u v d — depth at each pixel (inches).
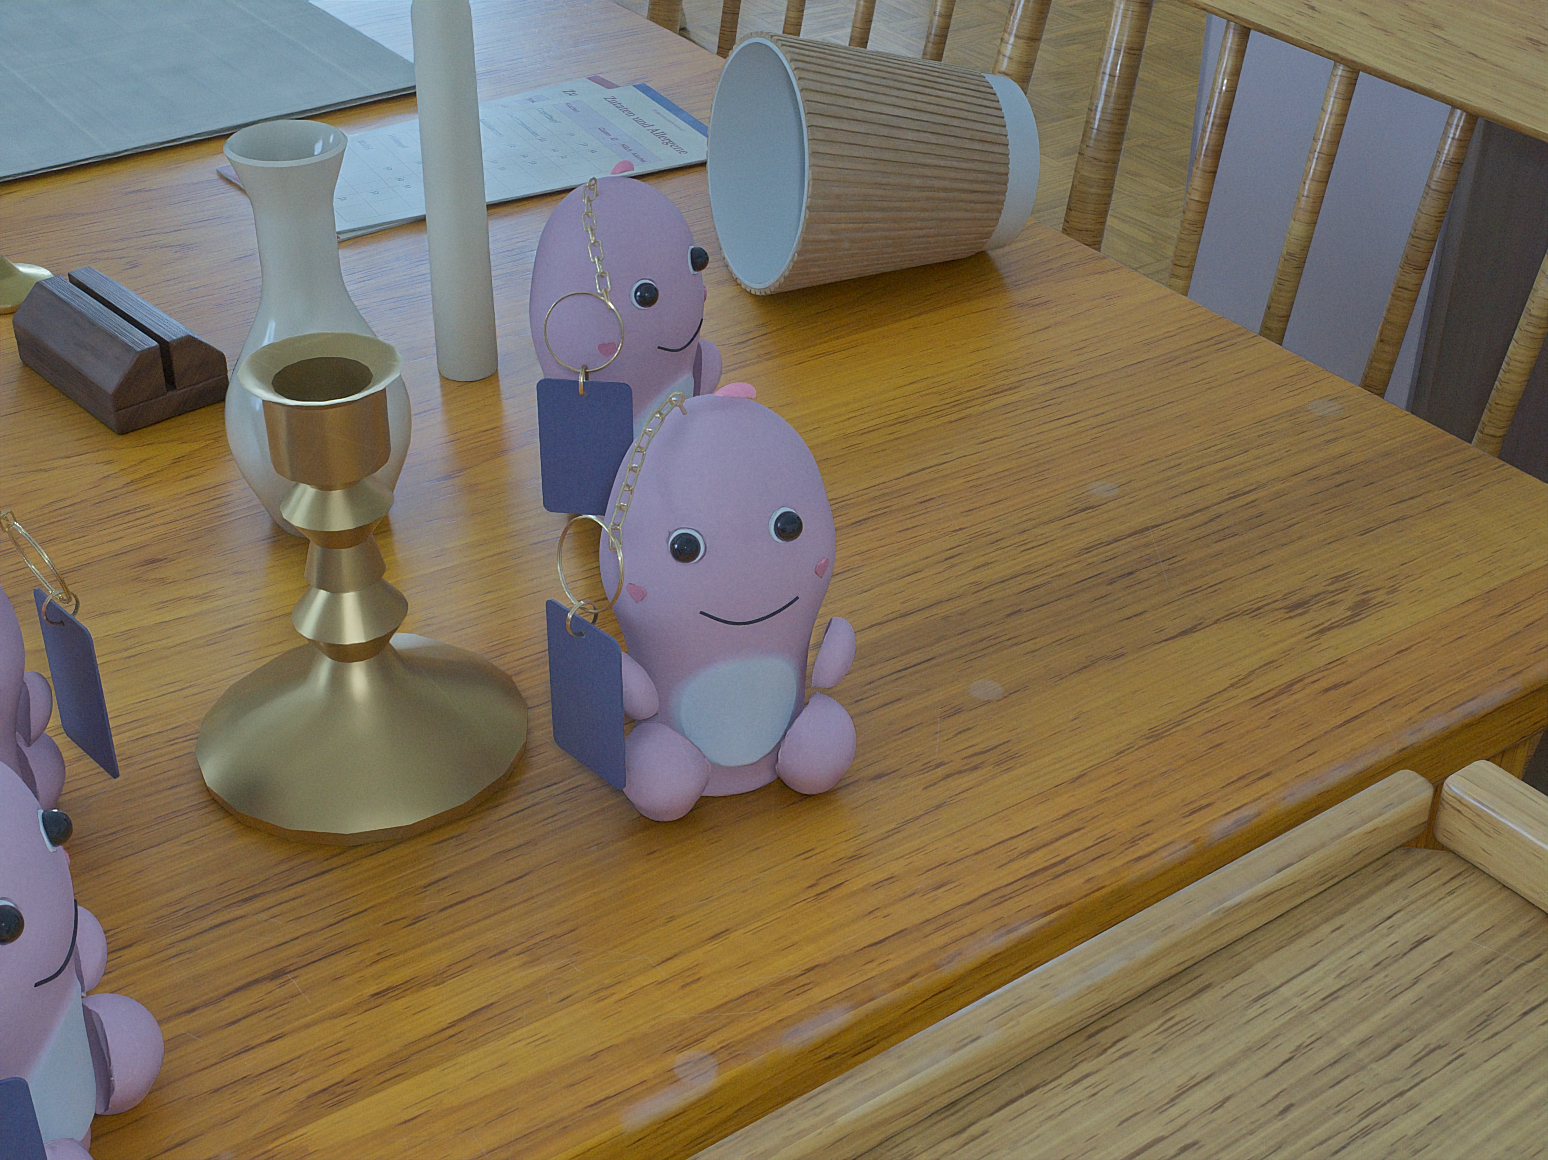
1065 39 136.62
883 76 32.30
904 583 26.61
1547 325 36.98
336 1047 19.76
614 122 39.79
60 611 21.29
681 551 20.72
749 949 20.94
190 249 35.01
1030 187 33.58
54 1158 17.21
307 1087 19.33
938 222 32.94
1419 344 52.12
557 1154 18.76
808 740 22.33
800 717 22.42
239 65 42.01
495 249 35.13
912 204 32.43
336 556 22.00
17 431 29.71
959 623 25.86
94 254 34.80
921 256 33.60
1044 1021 19.01
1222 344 32.40
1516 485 28.84
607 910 21.40
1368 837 21.20
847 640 22.30
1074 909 21.65
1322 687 24.80
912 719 24.19
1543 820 20.90
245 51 42.71
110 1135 18.83
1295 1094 18.96
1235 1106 18.83
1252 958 20.44
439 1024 20.02
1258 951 20.53
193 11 44.81
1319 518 28.05
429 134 29.13
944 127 32.54
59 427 29.82
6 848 16.25
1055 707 24.41
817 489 21.47
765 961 20.79
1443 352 51.21
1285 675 25.00
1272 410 30.61
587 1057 19.68
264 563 26.86
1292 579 26.78
